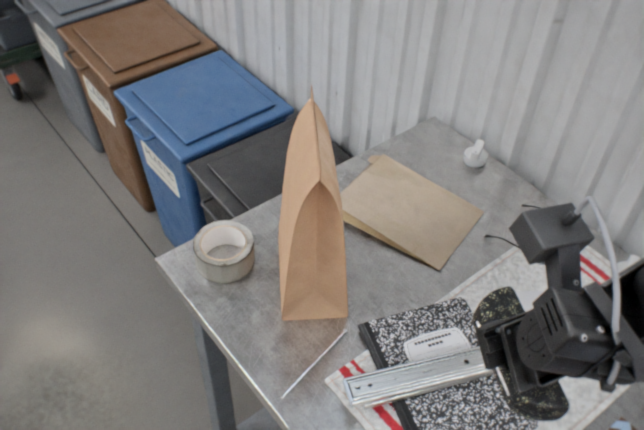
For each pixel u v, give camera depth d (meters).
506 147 1.375
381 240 1.228
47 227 2.417
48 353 2.058
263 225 1.243
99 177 2.608
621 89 1.119
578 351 0.569
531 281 1.168
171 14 2.285
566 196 1.330
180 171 1.859
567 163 1.291
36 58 3.155
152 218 2.467
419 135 1.444
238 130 1.866
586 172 1.255
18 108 2.888
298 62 1.921
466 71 1.400
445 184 1.339
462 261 1.200
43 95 2.959
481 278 1.169
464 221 1.262
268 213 1.265
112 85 2.000
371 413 0.984
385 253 1.206
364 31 1.615
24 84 3.010
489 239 1.239
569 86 1.200
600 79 1.151
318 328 1.089
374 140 1.786
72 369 2.022
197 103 1.928
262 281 1.152
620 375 0.598
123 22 2.219
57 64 2.500
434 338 1.066
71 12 2.267
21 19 2.791
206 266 1.121
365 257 1.198
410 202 1.278
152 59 2.084
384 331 1.071
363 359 1.047
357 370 1.033
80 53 2.103
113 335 2.111
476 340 1.066
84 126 2.659
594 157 1.225
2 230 2.399
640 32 1.051
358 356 1.050
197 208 1.963
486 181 1.350
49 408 1.932
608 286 0.599
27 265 2.293
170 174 1.953
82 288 2.234
